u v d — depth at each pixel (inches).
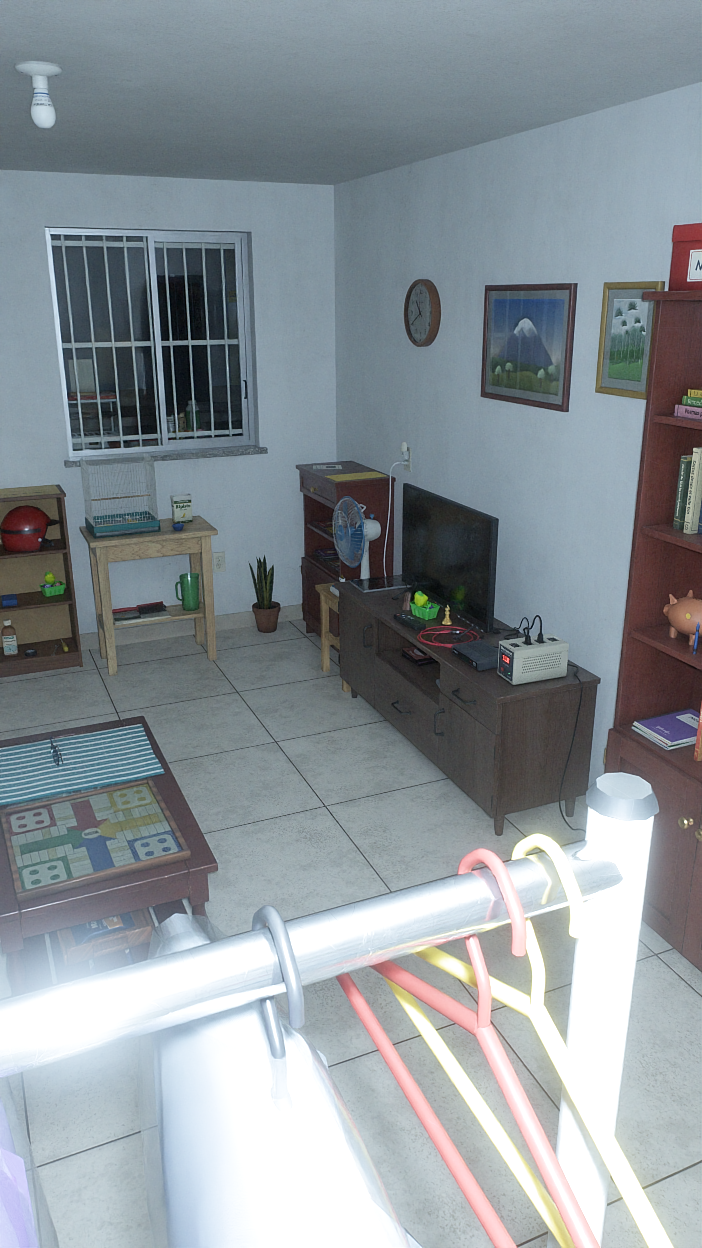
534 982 16.19
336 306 192.36
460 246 144.52
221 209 178.23
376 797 136.38
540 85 98.10
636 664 103.98
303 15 73.50
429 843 124.87
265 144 135.56
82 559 188.15
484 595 133.51
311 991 98.31
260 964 13.18
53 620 188.92
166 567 195.81
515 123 119.62
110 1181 77.24
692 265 86.14
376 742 153.21
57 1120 82.98
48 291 170.48
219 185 176.75
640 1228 14.09
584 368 120.58
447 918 14.32
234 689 174.05
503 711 118.60
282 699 169.67
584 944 16.40
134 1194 76.11
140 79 94.93
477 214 138.87
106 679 178.76
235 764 146.11
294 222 184.53
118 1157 79.39
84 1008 12.30
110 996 12.47
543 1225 73.49
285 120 117.18
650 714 107.33
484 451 146.21
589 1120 15.08
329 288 191.50
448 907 14.36
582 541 125.99
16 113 112.28
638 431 112.71
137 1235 72.79
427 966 101.94
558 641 122.04
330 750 150.54
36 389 174.80
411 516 151.91
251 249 183.33
